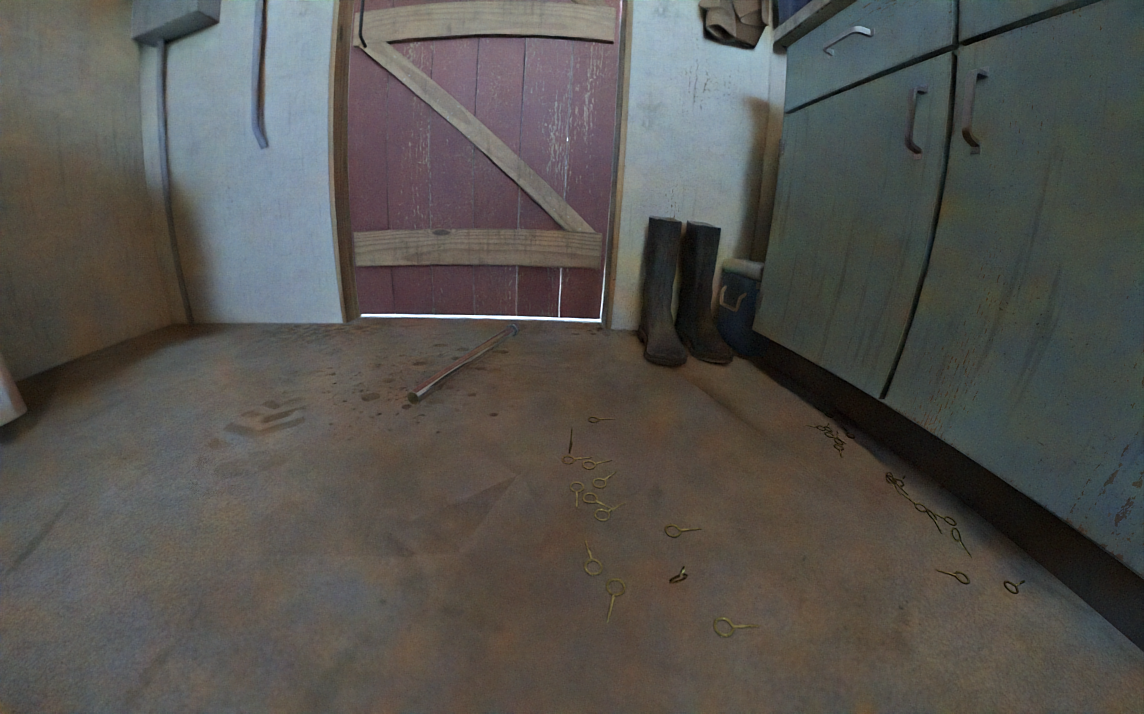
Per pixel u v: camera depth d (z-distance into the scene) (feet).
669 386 2.266
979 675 0.432
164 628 0.494
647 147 2.906
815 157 1.786
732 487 1.306
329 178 2.814
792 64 1.812
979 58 0.678
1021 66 0.541
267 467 1.189
